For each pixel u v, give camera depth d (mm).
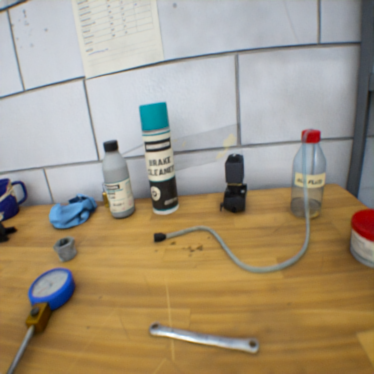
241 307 269
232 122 544
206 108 540
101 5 484
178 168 596
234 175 463
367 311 230
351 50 460
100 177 629
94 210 570
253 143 555
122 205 510
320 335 219
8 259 413
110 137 588
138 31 496
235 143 560
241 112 534
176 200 527
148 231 458
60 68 541
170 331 247
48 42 522
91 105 565
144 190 628
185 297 295
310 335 221
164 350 231
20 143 621
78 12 492
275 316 250
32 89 572
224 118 543
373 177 547
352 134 520
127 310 285
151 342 241
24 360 226
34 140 613
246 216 463
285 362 202
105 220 523
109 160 483
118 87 544
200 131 559
